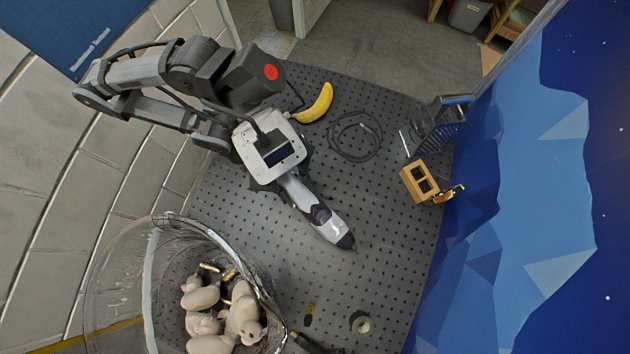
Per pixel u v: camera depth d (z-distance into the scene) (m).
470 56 1.818
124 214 0.680
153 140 0.733
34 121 0.327
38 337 0.395
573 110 0.203
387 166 0.569
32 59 0.288
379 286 0.484
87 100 0.286
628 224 0.120
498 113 0.392
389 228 0.523
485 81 0.445
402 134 0.586
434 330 0.360
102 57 0.430
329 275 0.491
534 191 0.248
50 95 0.344
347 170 0.564
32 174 0.349
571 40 0.214
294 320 0.467
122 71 0.257
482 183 0.395
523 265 0.227
